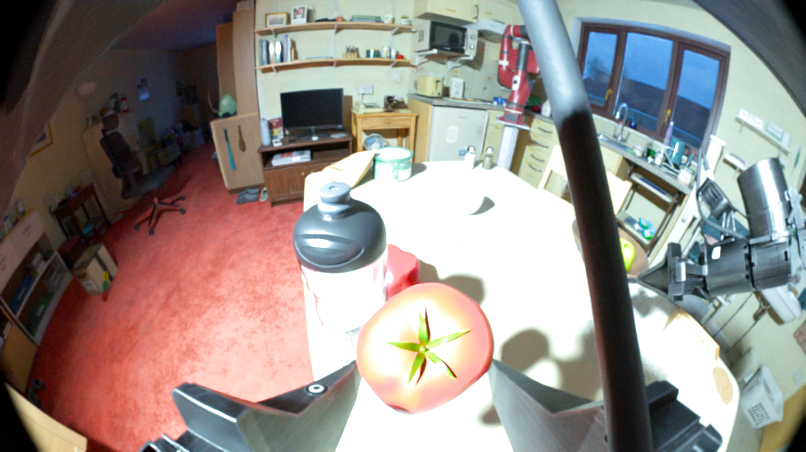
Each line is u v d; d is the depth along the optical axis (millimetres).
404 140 2462
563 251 497
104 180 1351
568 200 1827
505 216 606
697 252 847
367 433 204
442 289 98
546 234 550
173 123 3055
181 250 1349
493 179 808
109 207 1498
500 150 1692
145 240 1356
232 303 1089
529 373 269
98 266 765
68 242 681
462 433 208
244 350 887
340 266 152
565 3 1569
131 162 1294
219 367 778
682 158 1082
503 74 1505
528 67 1323
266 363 863
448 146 1984
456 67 2150
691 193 781
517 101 1449
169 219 1651
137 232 1420
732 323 638
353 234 154
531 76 2435
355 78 1923
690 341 221
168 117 2975
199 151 3502
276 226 1710
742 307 571
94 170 1197
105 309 712
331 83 1873
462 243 495
